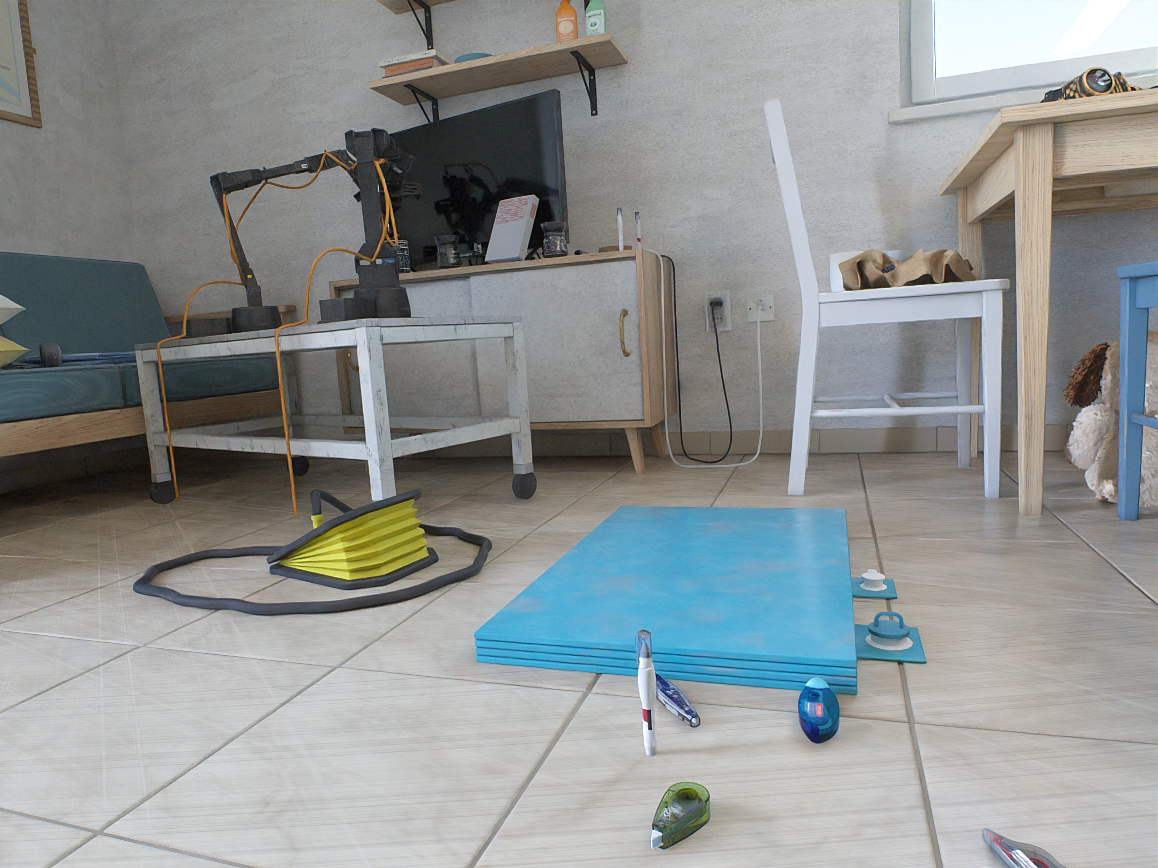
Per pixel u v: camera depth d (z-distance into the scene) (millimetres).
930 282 1667
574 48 2145
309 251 2759
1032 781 615
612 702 803
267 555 1496
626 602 991
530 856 567
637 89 2297
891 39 2055
